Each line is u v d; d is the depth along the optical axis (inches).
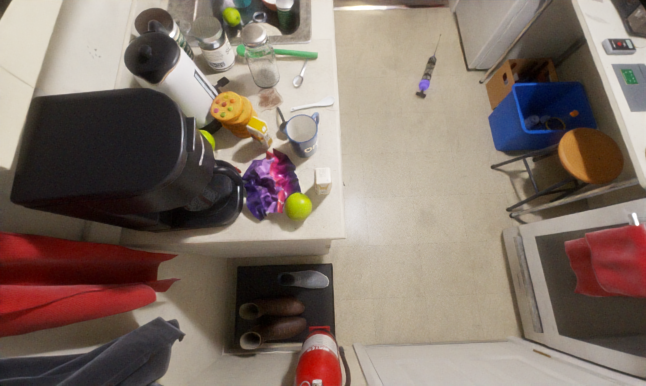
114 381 17.72
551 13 57.07
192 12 33.58
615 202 58.39
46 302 15.76
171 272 35.96
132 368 19.29
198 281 43.66
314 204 27.02
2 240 14.70
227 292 55.78
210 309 47.83
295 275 55.61
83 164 14.59
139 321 29.40
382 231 62.26
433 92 72.40
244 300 58.05
